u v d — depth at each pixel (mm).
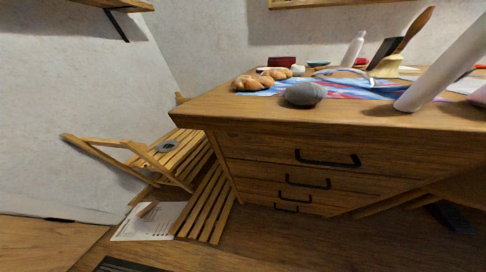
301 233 605
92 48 479
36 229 424
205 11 567
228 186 797
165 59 764
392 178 262
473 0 434
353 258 529
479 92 172
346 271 499
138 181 730
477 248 548
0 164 350
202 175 898
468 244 560
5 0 324
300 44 603
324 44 588
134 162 622
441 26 490
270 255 542
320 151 231
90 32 468
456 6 449
